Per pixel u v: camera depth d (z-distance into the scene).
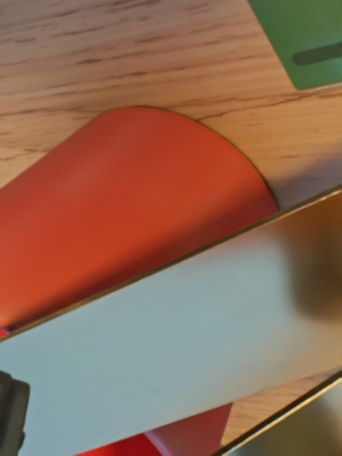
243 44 0.213
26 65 0.263
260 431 0.094
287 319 0.131
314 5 0.153
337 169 0.230
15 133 0.294
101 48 0.240
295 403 0.093
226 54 0.219
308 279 0.122
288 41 0.163
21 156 0.303
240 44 0.214
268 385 0.149
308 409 0.094
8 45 0.260
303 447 0.099
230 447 0.096
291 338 0.136
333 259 0.118
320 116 0.219
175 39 0.223
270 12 0.160
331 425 0.097
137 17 0.224
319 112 0.218
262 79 0.219
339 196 0.106
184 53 0.226
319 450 0.101
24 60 0.261
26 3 0.241
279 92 0.220
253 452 0.097
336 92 0.210
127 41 0.233
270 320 0.131
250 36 0.210
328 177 0.234
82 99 0.262
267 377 0.147
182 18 0.217
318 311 0.129
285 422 0.094
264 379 0.147
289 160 0.237
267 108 0.226
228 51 0.218
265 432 0.095
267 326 0.132
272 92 0.221
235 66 0.220
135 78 0.243
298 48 0.163
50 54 0.253
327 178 0.235
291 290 0.124
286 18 0.159
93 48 0.242
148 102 0.248
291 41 0.162
